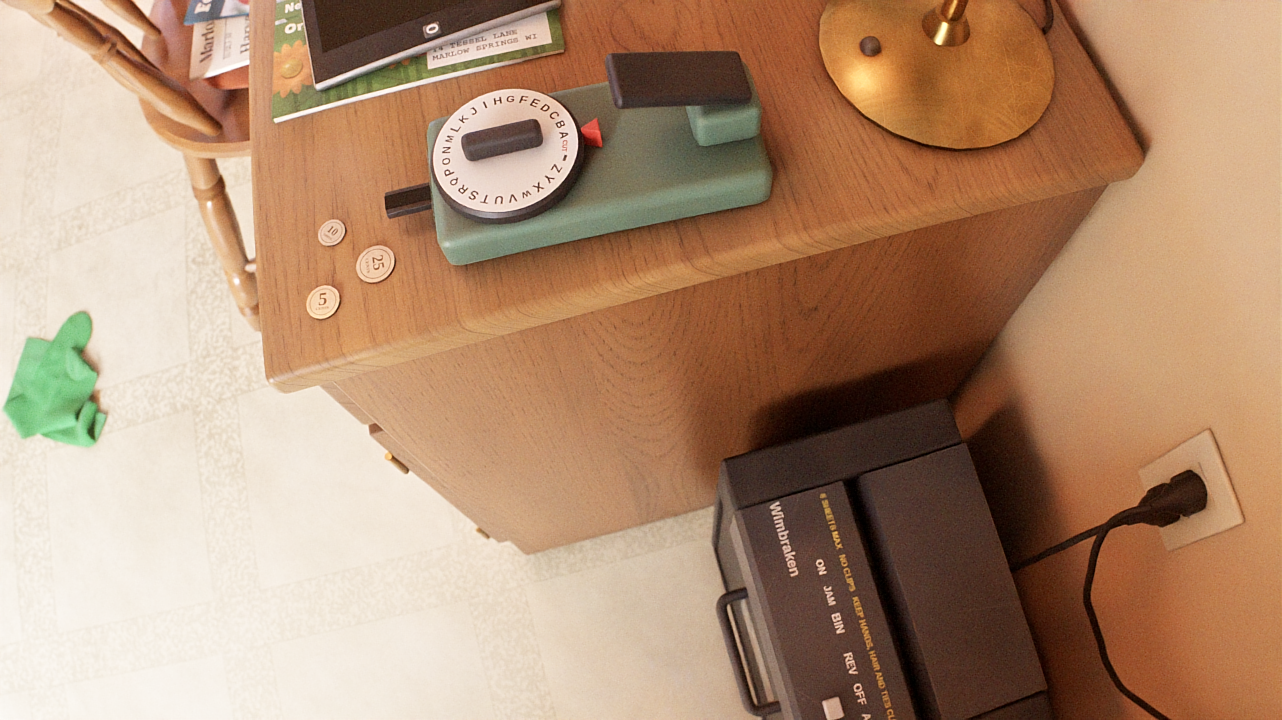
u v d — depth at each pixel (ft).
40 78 5.117
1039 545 2.947
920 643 2.435
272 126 1.834
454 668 3.810
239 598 3.921
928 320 2.487
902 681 2.400
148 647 3.832
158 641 3.844
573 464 2.839
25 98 5.063
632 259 1.695
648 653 3.823
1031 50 1.788
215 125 3.043
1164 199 1.810
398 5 1.876
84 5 5.336
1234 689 1.882
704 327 2.097
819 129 1.788
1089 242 2.184
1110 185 2.013
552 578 3.945
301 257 1.717
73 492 4.107
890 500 2.581
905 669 2.445
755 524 2.568
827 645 2.443
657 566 3.956
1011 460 3.037
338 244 1.724
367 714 3.737
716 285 1.903
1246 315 1.622
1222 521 1.825
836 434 2.654
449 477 2.626
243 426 4.218
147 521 4.052
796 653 2.437
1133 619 2.365
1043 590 2.986
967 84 1.743
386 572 3.963
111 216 4.682
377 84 1.841
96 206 4.713
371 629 3.872
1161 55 1.665
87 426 4.167
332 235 1.726
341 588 3.938
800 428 3.190
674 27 1.889
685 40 1.875
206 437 4.201
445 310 1.668
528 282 1.683
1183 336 1.868
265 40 1.925
